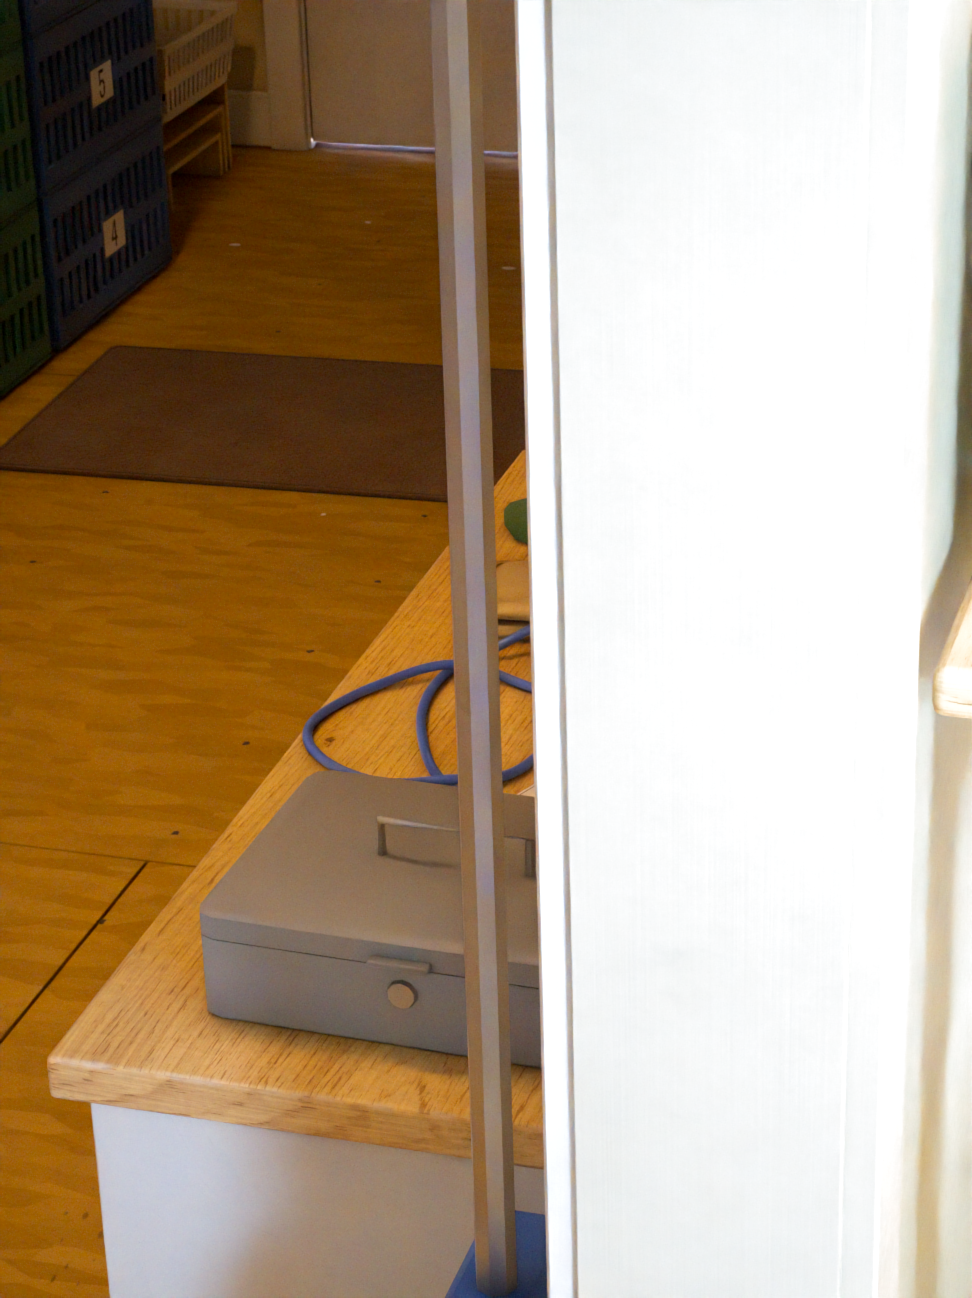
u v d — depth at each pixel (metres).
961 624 1.365
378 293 4.350
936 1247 1.692
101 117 4.198
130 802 2.961
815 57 1.124
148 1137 1.742
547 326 1.204
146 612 3.368
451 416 1.361
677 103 1.146
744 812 1.265
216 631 3.317
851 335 1.165
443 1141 1.657
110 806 2.955
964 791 1.612
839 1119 1.314
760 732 1.247
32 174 4.005
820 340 1.169
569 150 1.166
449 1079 1.681
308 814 1.820
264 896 1.732
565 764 1.285
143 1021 1.745
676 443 1.204
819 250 1.154
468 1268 1.582
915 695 1.286
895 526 1.198
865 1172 1.328
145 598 3.402
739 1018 1.308
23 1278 2.275
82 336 4.217
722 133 1.146
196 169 4.917
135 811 2.944
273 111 5.014
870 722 1.236
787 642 1.227
